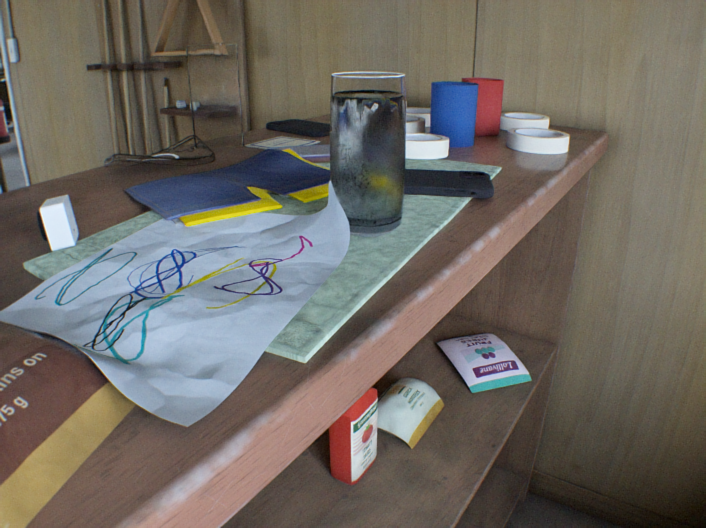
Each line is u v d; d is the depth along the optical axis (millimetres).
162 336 317
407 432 907
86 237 480
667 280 1064
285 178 620
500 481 1386
